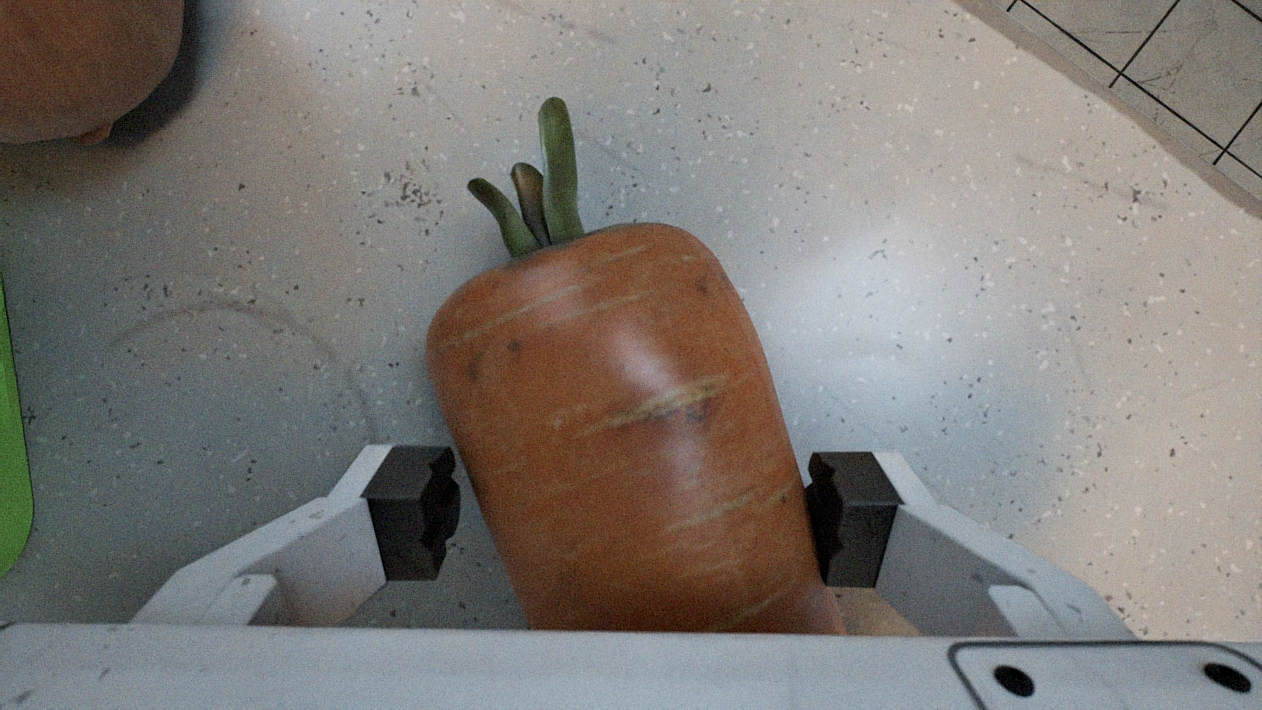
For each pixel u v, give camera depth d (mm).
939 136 142
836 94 143
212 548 143
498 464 88
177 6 129
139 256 146
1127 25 942
